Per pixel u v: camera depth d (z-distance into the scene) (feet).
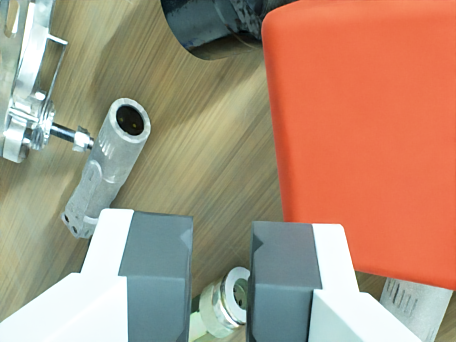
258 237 0.303
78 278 0.268
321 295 0.270
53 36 1.279
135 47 1.154
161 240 0.296
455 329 0.857
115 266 0.277
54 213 1.505
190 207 1.164
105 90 1.248
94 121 1.299
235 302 1.046
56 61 1.337
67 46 1.296
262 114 0.991
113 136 1.129
